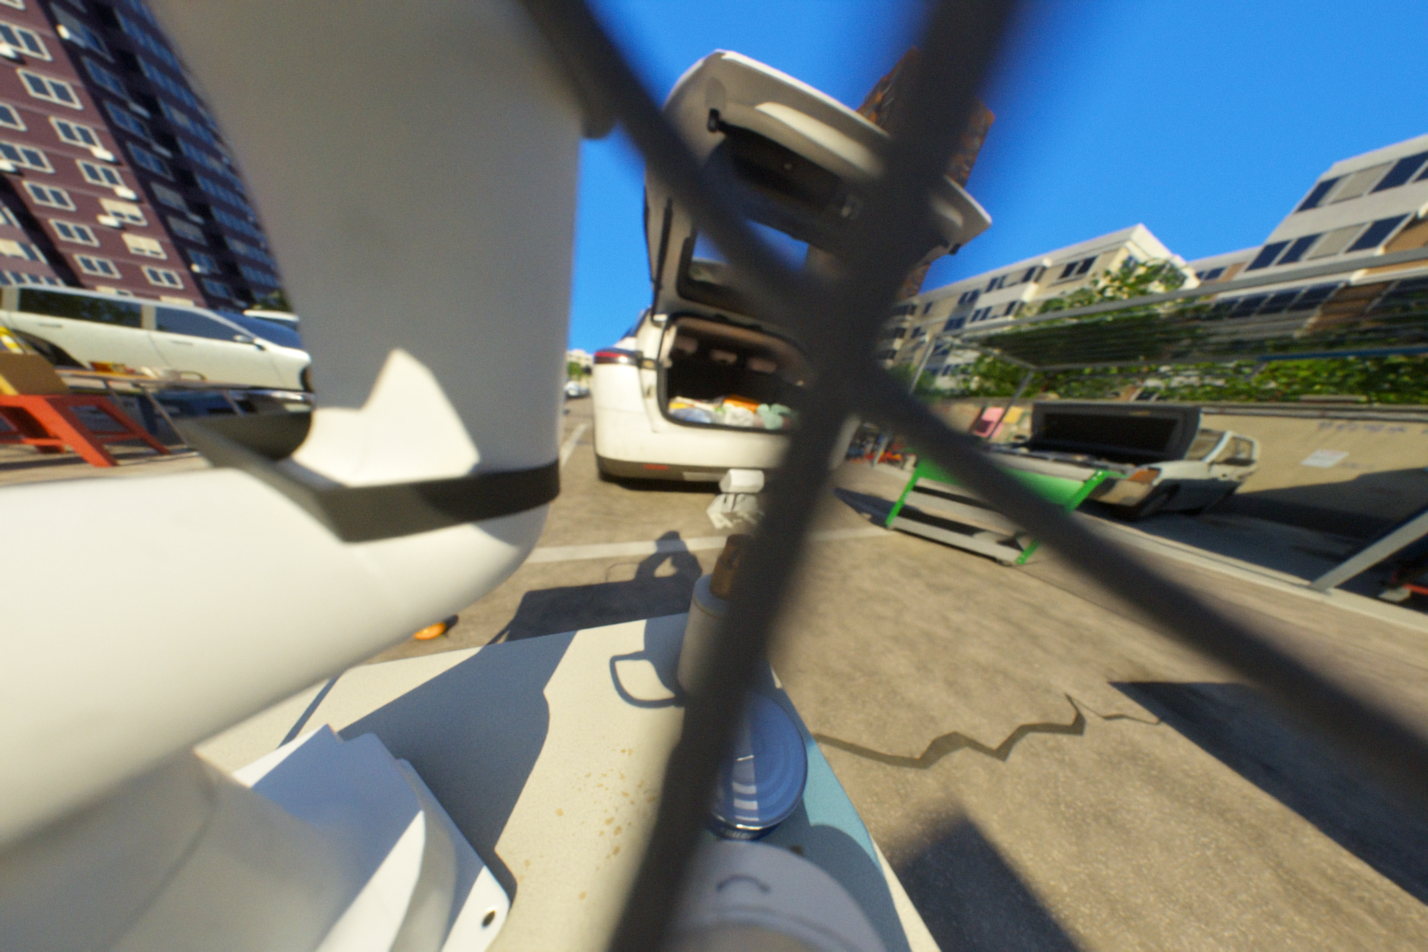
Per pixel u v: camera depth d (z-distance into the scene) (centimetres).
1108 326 304.7
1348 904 48.9
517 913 14.1
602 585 105.2
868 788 56.3
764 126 81.9
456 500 7.7
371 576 7.0
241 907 7.6
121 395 311.6
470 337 6.4
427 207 5.1
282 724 20.0
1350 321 237.3
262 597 5.7
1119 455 346.9
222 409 278.0
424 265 5.6
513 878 15.0
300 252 5.7
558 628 84.2
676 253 141.1
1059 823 54.6
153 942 6.2
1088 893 46.4
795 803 17.0
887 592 123.6
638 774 19.8
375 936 10.0
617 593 102.0
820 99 77.8
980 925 42.1
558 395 8.4
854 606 111.4
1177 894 47.5
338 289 5.9
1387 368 437.6
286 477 5.9
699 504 201.9
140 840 6.1
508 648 27.8
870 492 302.2
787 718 21.7
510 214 5.5
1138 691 88.0
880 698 75.1
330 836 11.6
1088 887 47.1
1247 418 461.2
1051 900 45.2
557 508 165.9
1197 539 279.3
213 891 7.1
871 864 17.1
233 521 5.9
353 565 6.7
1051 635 109.0
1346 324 243.2
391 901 10.7
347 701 21.9
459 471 7.8
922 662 88.6
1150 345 339.9
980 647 98.1
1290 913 47.0
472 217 5.3
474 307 6.1
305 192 5.1
